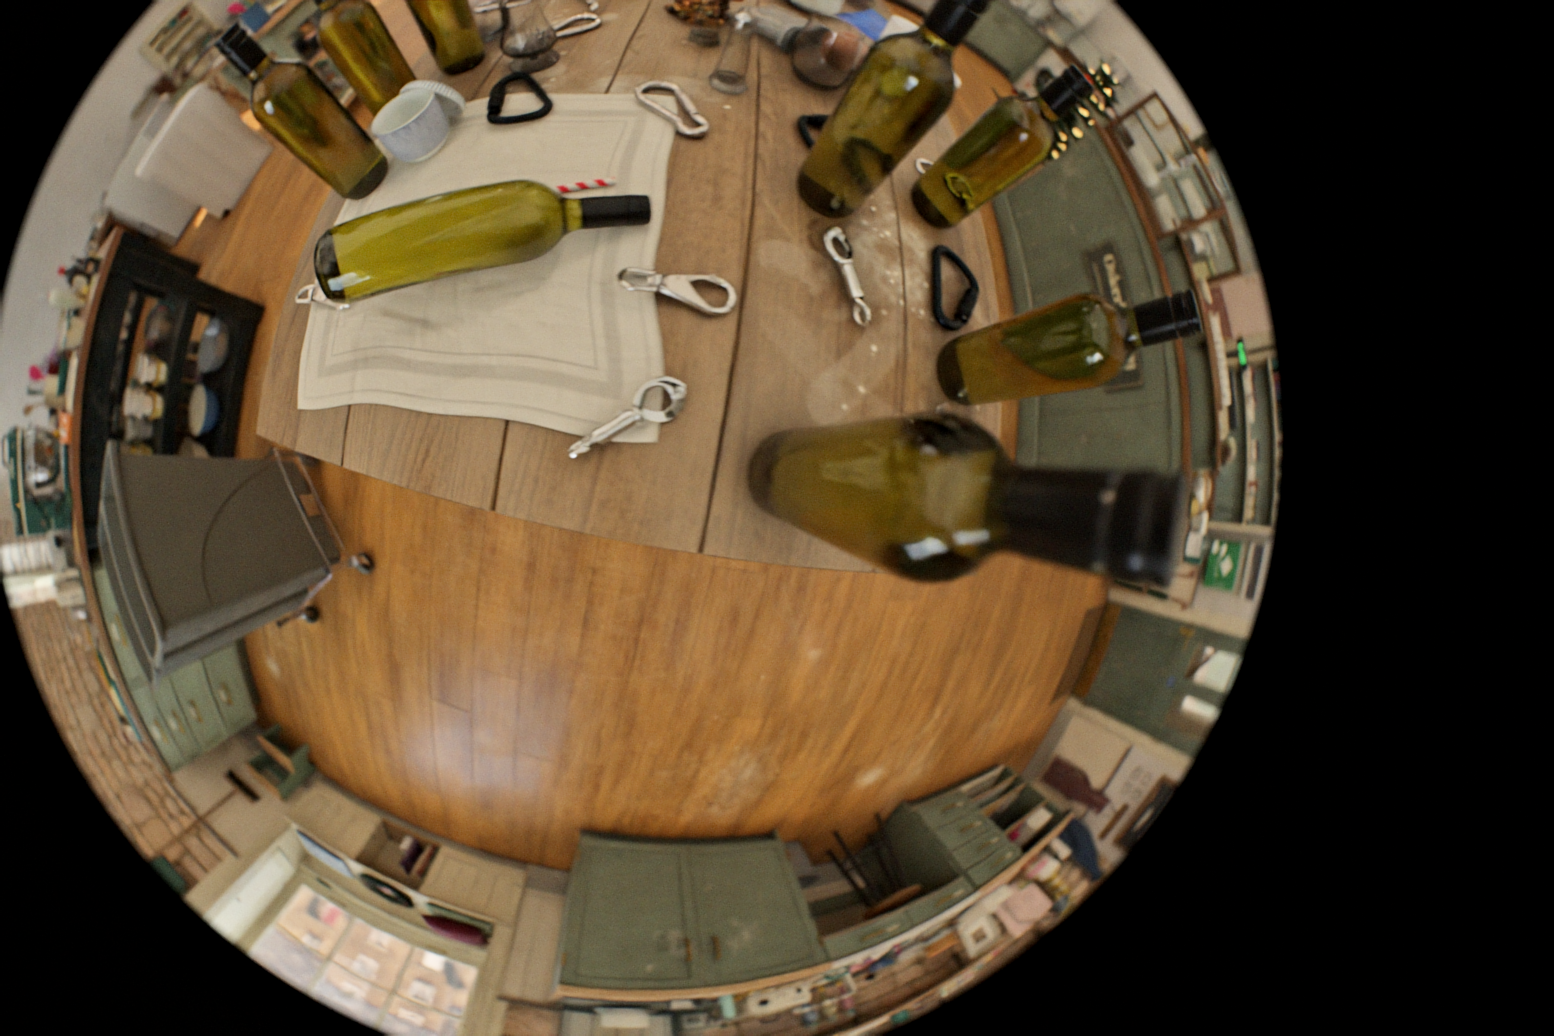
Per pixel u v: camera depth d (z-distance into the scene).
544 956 0.424
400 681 1.076
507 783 1.058
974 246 0.313
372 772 1.051
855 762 1.052
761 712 1.070
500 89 0.302
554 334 0.308
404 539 1.097
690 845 0.954
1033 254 0.938
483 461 0.306
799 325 0.309
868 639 1.078
